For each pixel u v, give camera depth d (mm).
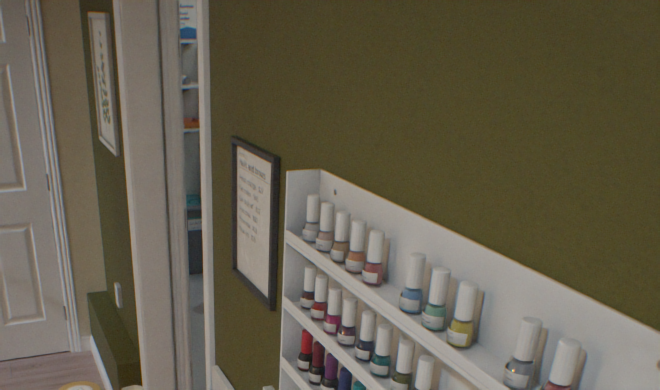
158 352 3137
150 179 2746
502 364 770
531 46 667
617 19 570
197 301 4912
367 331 1008
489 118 743
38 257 3834
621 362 622
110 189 3319
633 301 607
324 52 1068
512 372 707
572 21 614
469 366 744
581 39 609
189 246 5268
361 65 972
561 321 684
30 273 3863
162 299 3018
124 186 2942
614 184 604
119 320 3692
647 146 566
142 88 2569
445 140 822
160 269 2947
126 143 2676
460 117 788
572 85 628
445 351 782
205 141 1689
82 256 3921
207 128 1675
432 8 800
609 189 611
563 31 626
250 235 1522
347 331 1064
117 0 2406
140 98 2583
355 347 1033
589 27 598
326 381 1169
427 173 869
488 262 775
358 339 1106
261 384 1640
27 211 3693
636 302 604
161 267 2944
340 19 1004
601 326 637
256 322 1598
